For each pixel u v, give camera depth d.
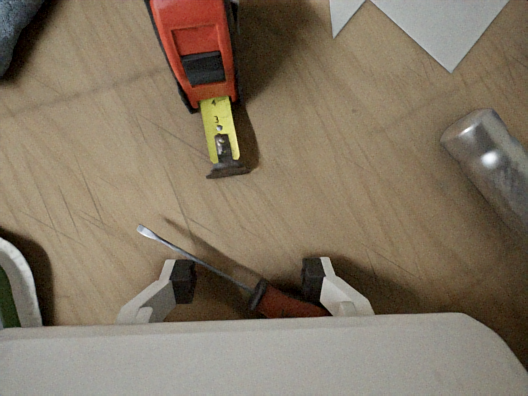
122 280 0.165
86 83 0.163
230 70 0.132
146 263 0.167
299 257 0.174
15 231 0.160
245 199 0.171
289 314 0.151
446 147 0.171
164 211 0.167
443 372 0.099
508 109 0.185
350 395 0.092
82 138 0.163
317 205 0.175
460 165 0.183
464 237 0.183
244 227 0.171
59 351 0.099
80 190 0.163
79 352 0.099
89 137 0.163
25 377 0.092
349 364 0.100
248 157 0.171
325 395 0.091
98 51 0.163
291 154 0.173
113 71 0.164
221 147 0.155
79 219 0.163
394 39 0.178
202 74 0.128
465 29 0.181
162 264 0.167
